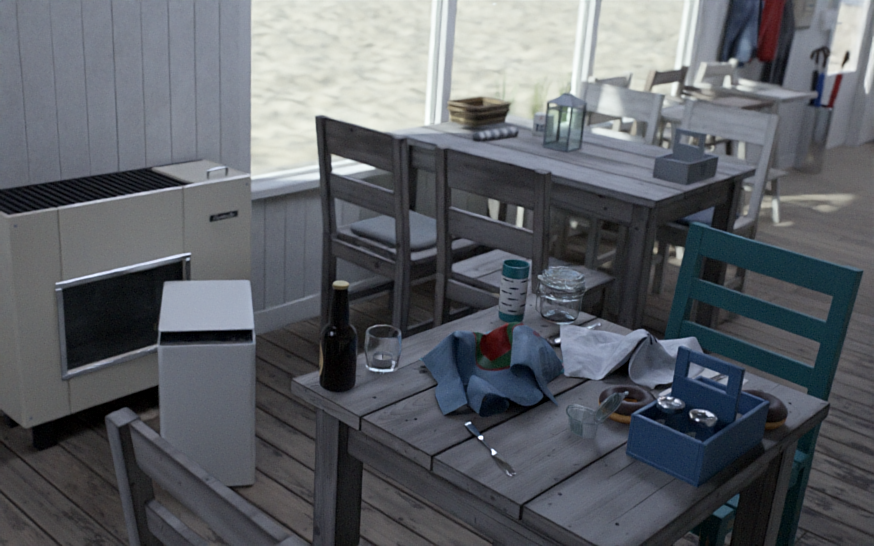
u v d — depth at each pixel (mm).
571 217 5196
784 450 1771
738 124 4083
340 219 3915
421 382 1762
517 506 1414
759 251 2269
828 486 2964
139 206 2860
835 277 2149
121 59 3017
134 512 1351
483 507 1541
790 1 6333
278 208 3657
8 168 2847
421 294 4267
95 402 2933
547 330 2028
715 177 3436
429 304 4161
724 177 3445
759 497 1821
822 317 4320
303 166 6283
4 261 2640
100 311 3092
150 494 1361
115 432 1304
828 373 2172
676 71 5214
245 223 3172
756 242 2273
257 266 3659
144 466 1308
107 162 3080
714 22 5776
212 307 2778
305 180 3690
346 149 3320
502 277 2034
